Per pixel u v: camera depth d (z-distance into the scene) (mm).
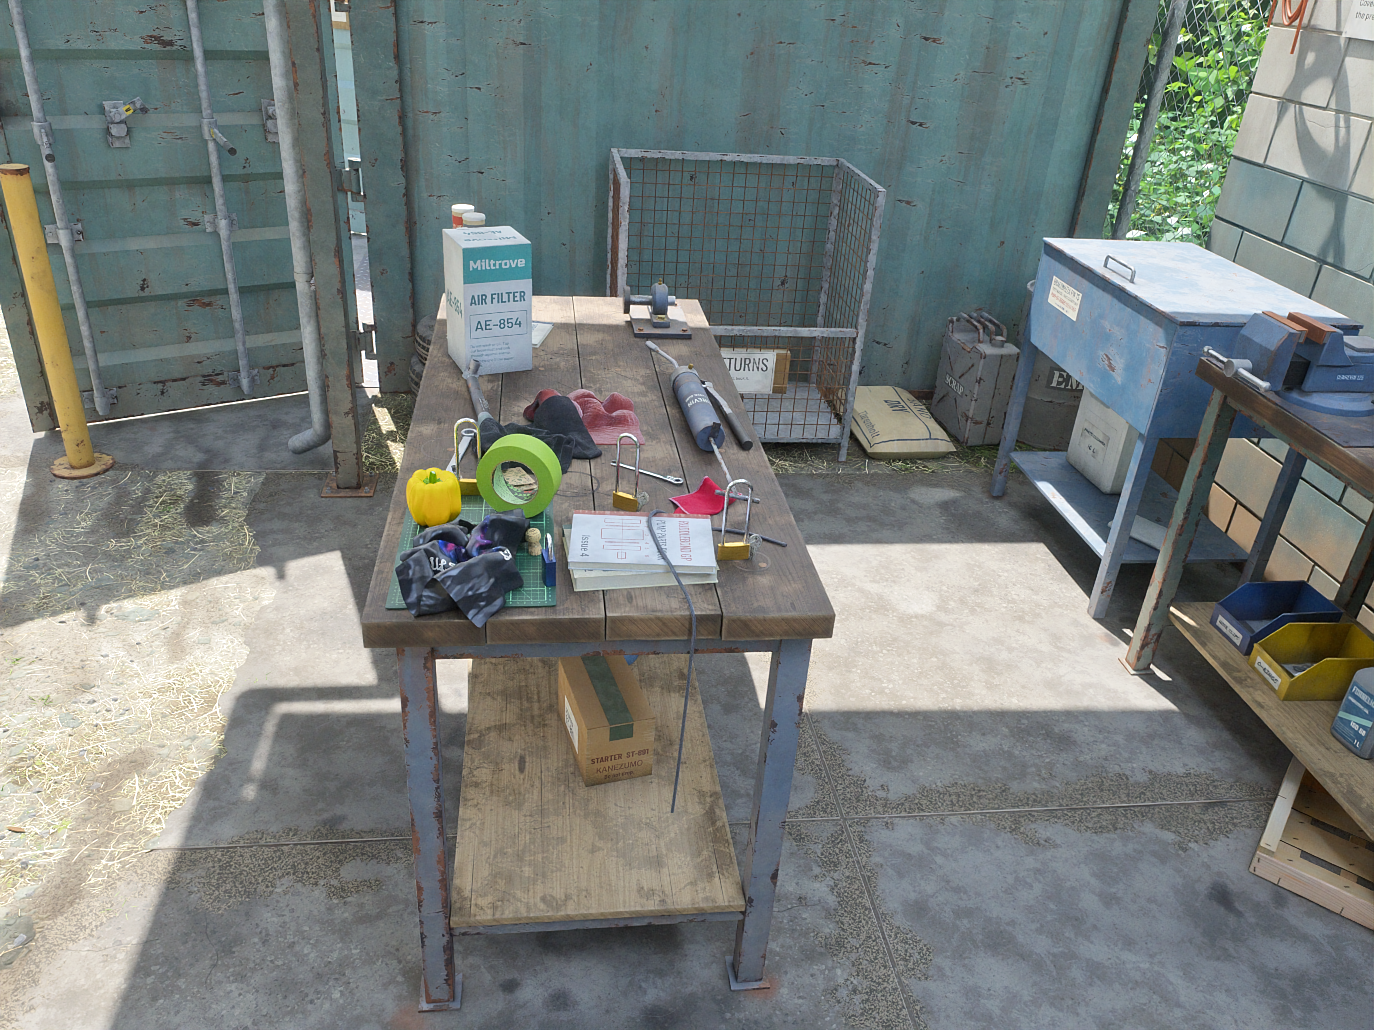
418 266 4159
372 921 2055
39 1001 1863
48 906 2038
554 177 4059
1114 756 2626
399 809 2318
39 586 2986
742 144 4065
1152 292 2944
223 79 3651
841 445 4016
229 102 3692
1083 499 3473
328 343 3328
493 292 2212
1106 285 3079
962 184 4267
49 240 3544
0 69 3313
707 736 2263
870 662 2909
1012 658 2969
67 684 2623
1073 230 4385
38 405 3746
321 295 3253
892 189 4243
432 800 1668
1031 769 2564
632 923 1874
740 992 1968
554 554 1643
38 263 3262
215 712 2559
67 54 3374
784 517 1804
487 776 2114
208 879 2119
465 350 2245
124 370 3861
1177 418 2866
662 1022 1903
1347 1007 2023
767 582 1616
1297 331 2201
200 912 2049
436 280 4163
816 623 1555
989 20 3977
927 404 4627
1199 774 2587
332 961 1971
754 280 4356
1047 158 4230
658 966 2007
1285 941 2153
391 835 2251
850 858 2276
